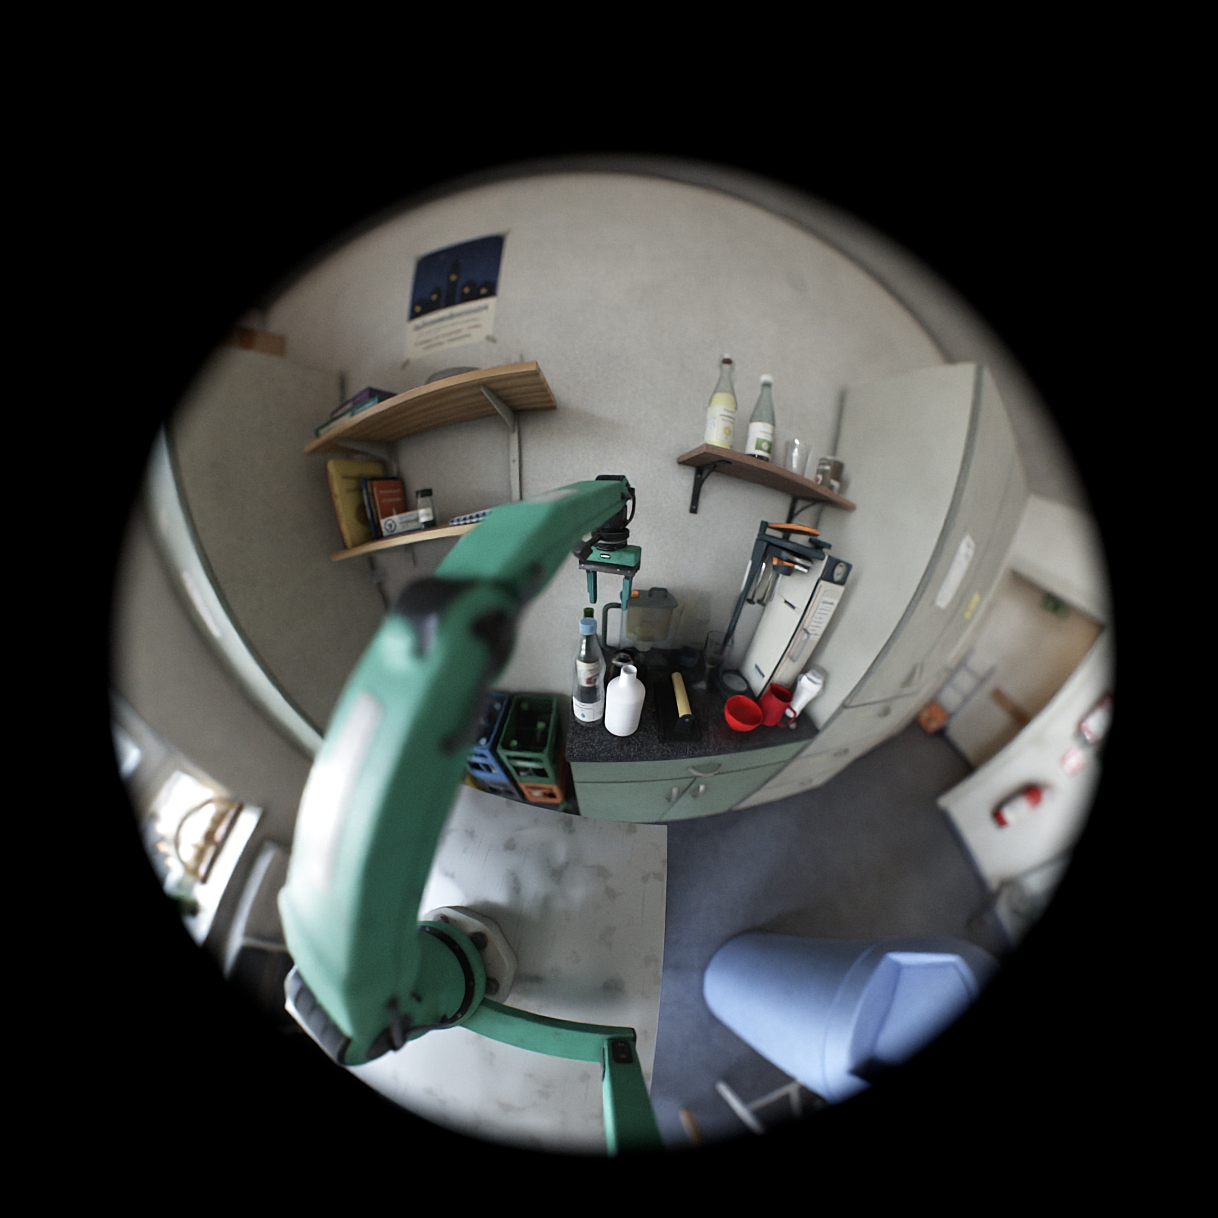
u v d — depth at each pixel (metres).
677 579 0.735
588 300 0.211
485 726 0.982
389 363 0.215
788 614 0.519
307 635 0.362
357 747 0.072
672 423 0.446
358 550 0.379
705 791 0.761
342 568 0.463
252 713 0.304
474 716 0.110
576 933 0.201
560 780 1.065
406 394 0.203
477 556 0.133
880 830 0.776
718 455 0.361
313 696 0.379
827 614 0.461
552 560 0.169
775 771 0.787
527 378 0.253
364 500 0.370
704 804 0.884
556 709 1.007
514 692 1.029
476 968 0.102
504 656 0.128
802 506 0.559
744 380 0.343
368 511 0.391
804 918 0.537
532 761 0.821
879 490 0.320
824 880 0.666
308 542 0.318
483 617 0.114
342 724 0.080
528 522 0.146
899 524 0.294
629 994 0.126
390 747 0.073
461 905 0.203
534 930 0.197
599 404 0.414
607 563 0.398
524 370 0.227
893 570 0.340
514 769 0.871
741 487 0.546
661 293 0.193
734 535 0.640
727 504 0.582
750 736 0.560
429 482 0.485
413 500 0.507
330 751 0.072
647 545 0.665
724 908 0.681
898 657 0.392
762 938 0.450
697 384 0.370
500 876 0.257
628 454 0.503
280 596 0.263
